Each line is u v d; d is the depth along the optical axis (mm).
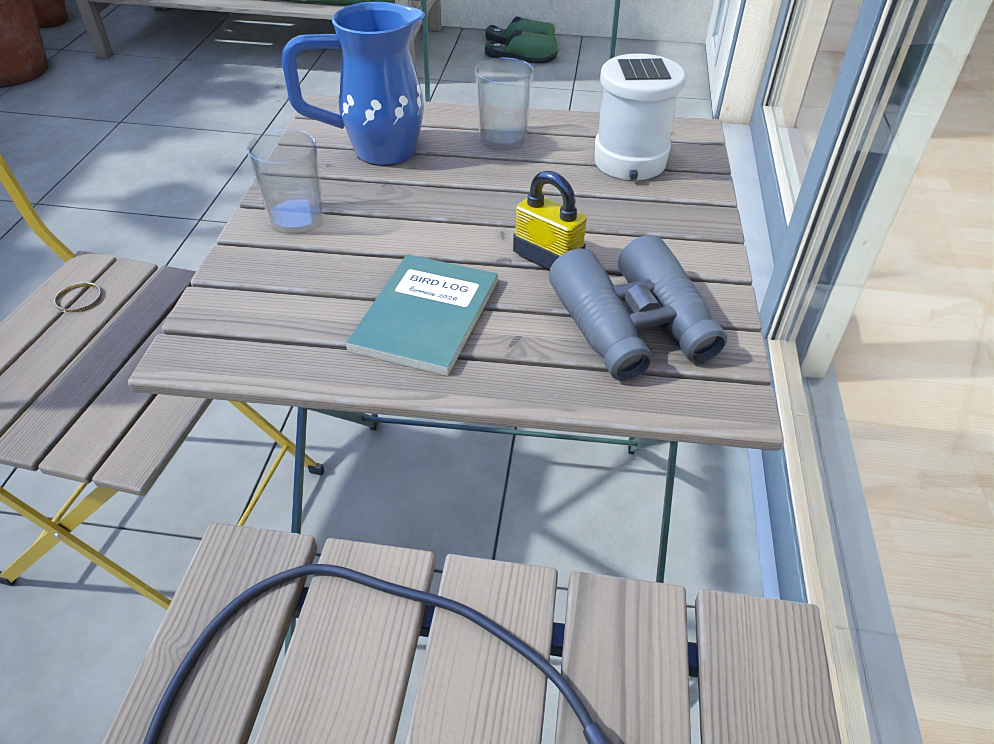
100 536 1438
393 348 739
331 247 873
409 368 737
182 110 2619
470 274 820
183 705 414
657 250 783
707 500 1506
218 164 2376
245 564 474
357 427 1631
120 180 2306
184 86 2745
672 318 737
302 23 3157
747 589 1372
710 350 742
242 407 1451
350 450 1586
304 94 2714
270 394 713
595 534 1449
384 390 716
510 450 1591
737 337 771
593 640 441
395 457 1575
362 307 799
